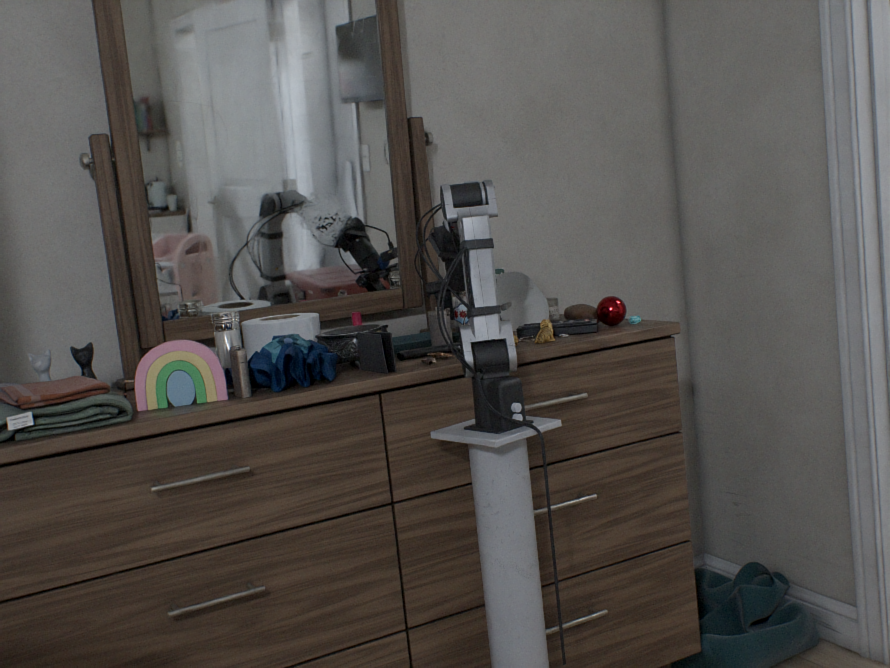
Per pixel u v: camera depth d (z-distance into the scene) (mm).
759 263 2519
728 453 2718
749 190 2513
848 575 2419
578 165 2592
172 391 1721
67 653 1587
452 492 1897
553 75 2542
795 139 2364
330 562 1788
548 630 1974
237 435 1697
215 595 1693
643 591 2127
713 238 2648
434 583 1889
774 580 2535
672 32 2671
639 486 2108
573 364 2013
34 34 1975
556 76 2546
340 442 1785
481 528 1781
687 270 2754
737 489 2709
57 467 1565
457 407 1893
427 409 1863
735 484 2713
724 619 2561
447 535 1897
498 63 2465
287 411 1740
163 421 1628
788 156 2389
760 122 2450
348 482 1796
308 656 1778
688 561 2181
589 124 2601
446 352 2016
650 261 2718
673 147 2731
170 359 1717
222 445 1685
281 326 1948
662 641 2158
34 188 1988
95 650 1607
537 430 1701
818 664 2381
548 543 2007
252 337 1965
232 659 1713
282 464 1737
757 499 2648
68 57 2006
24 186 1980
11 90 1961
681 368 2788
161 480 1641
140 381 1712
